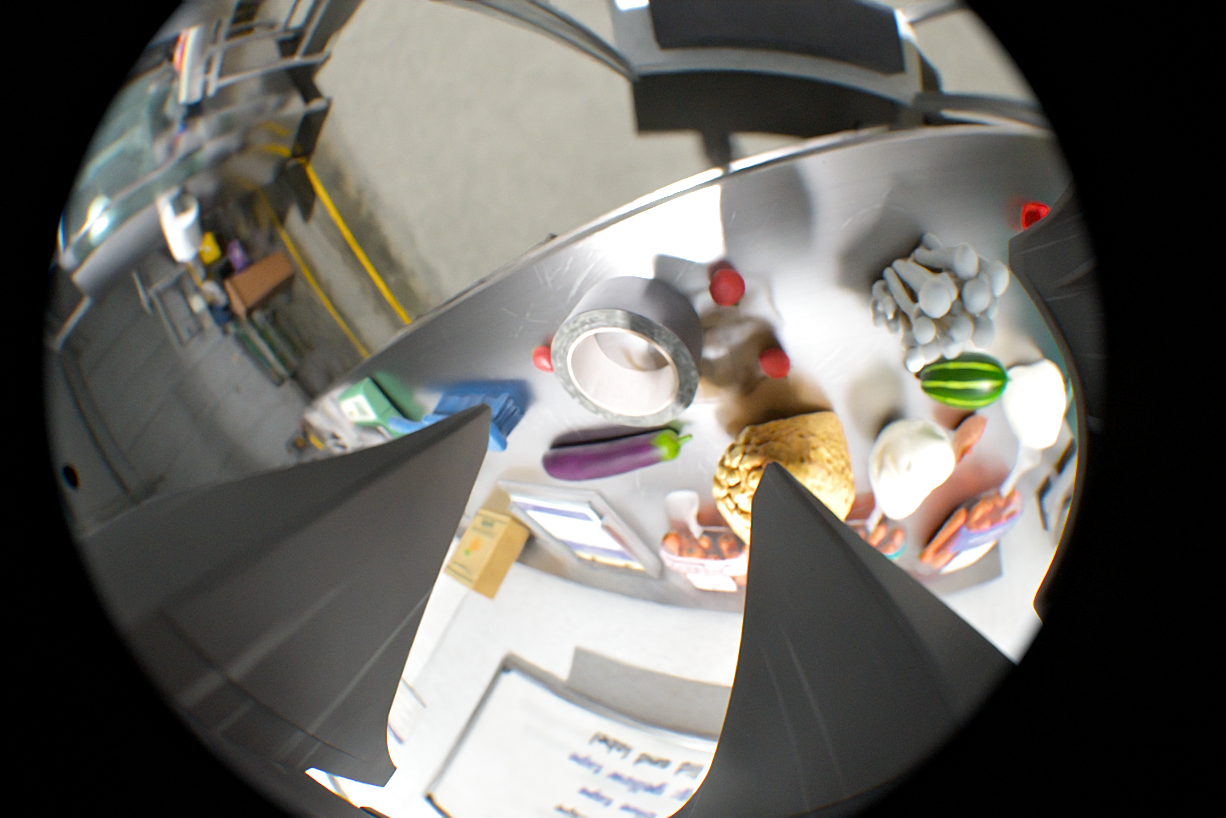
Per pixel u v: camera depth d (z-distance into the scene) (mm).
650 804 161
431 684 577
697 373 187
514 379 354
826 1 192
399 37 707
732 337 215
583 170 965
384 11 601
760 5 286
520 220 1190
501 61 751
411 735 403
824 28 252
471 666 614
